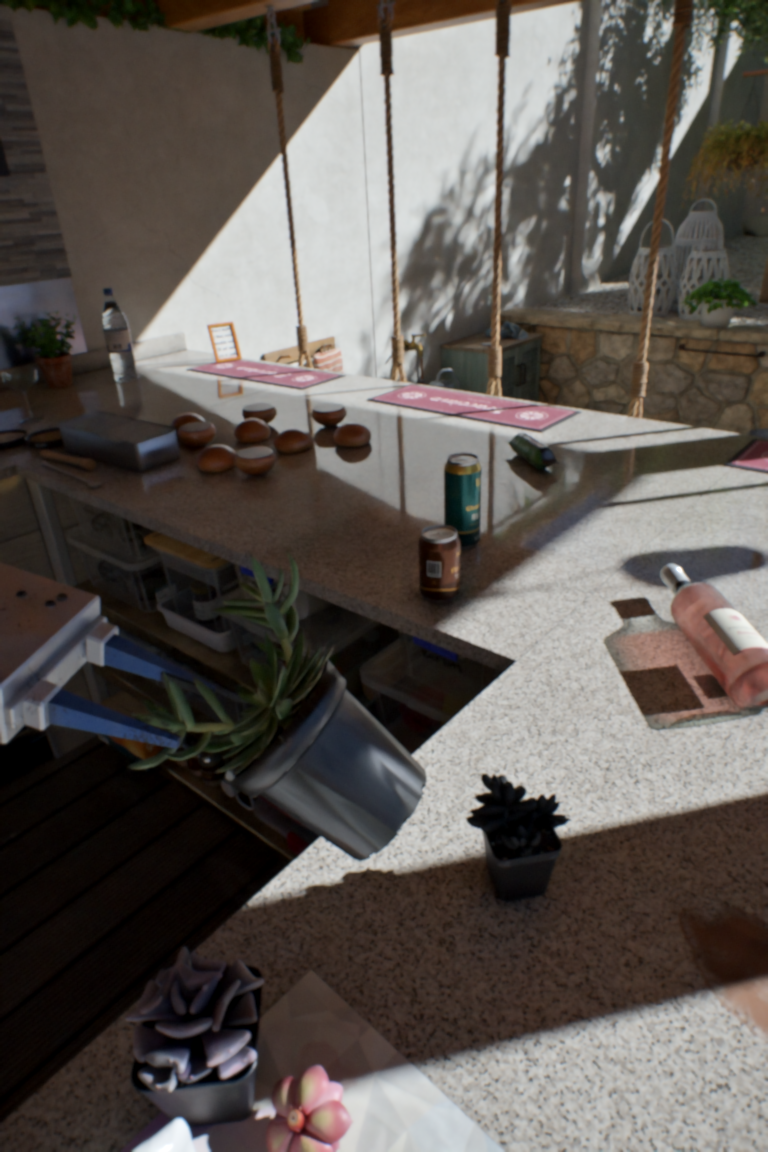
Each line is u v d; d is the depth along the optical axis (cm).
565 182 514.0
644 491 153.8
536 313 479.4
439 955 64.2
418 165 396.2
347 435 186.5
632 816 76.9
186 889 182.6
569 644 105.4
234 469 177.8
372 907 68.8
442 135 404.2
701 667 99.2
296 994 61.6
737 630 93.1
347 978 62.7
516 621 111.5
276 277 344.0
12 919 177.3
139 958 166.7
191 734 192.5
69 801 211.1
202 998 50.8
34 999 159.5
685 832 74.8
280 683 38.5
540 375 483.4
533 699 94.8
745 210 806.3
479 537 133.8
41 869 190.8
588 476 162.8
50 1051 149.6
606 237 582.8
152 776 218.5
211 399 238.2
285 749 38.0
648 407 446.2
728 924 65.5
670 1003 59.6
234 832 198.3
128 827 201.4
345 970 63.4
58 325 263.4
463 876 71.3
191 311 314.3
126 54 264.7
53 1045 150.5
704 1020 58.3
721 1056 55.9
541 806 66.4
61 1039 151.5
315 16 329.9
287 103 322.3
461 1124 52.6
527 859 64.9
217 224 312.3
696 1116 52.4
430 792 81.3
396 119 374.6
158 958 166.5
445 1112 53.3
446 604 116.9
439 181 412.8
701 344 412.5
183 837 197.3
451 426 200.2
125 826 201.8
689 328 411.5
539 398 490.7
